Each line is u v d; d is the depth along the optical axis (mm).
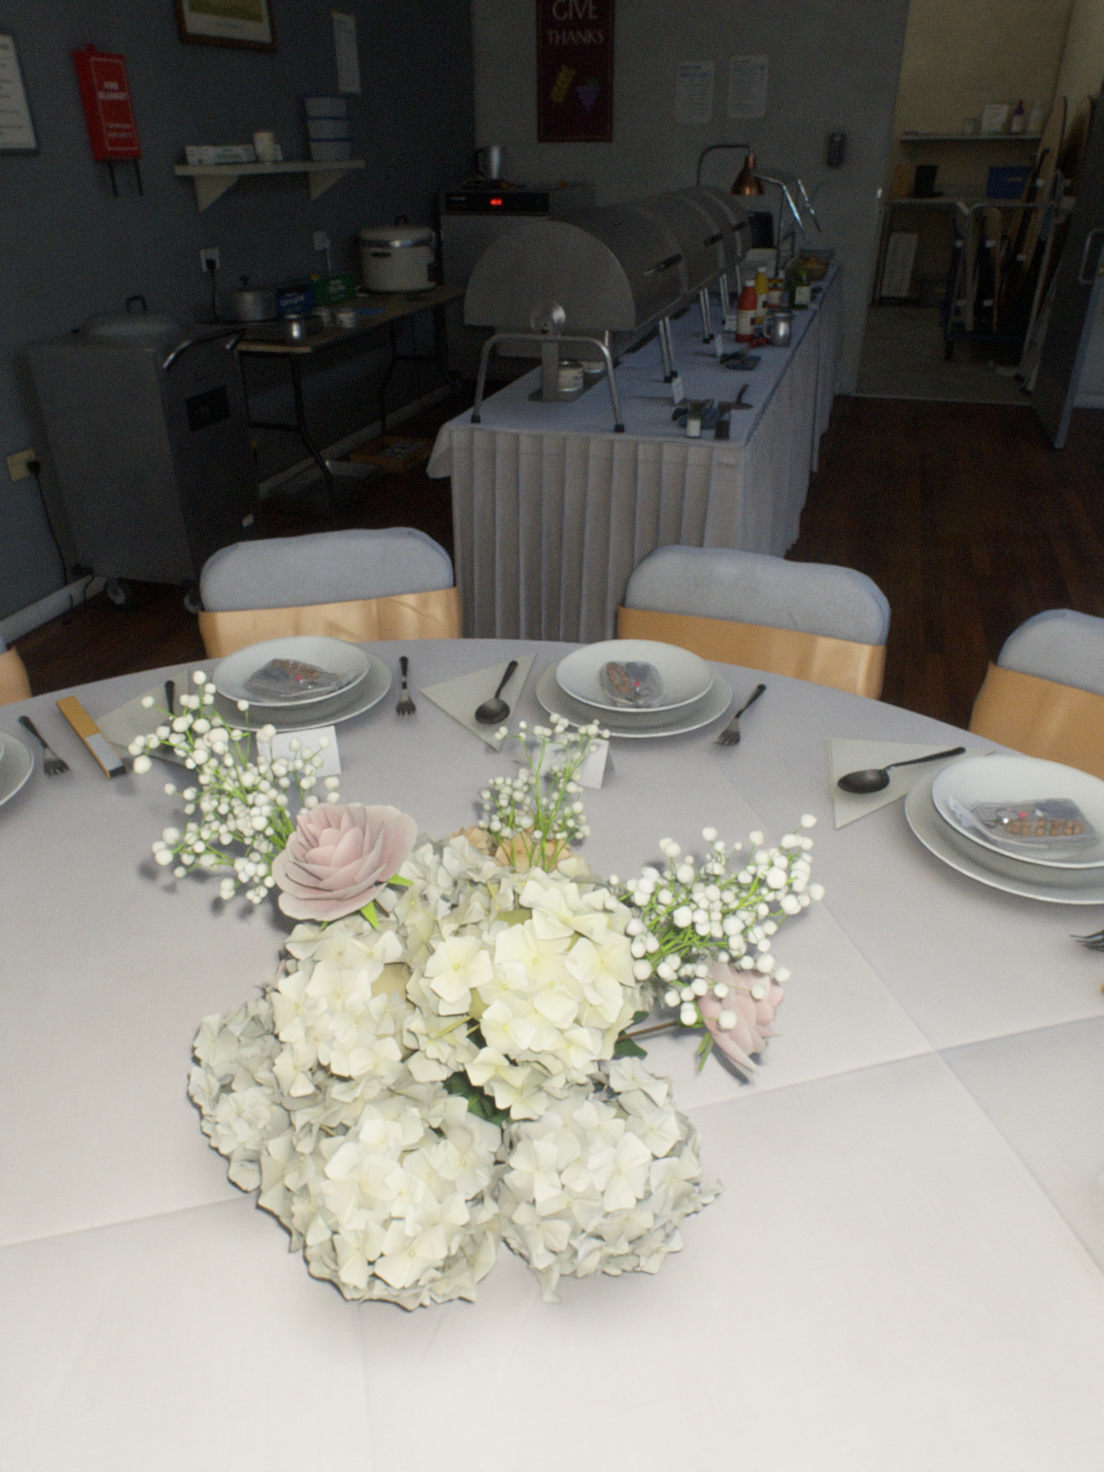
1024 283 7094
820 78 5608
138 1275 657
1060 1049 815
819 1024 839
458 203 5674
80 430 3140
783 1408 586
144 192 3586
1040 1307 635
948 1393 592
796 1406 586
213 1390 596
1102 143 5041
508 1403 589
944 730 1255
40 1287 651
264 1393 595
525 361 5993
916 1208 694
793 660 1593
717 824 1086
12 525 3230
